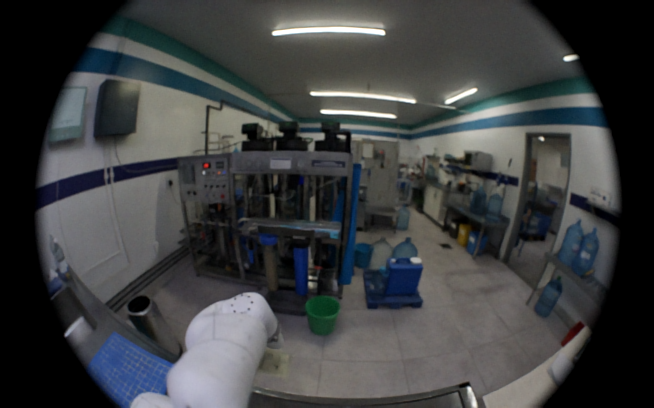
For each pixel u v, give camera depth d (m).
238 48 1.853
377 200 3.945
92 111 0.627
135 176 1.293
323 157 1.530
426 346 1.239
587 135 0.686
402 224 4.131
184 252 2.097
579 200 0.957
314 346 1.306
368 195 3.932
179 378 0.087
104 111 0.696
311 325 1.421
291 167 1.569
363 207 3.513
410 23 1.268
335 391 0.921
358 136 7.716
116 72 0.701
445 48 1.556
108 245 0.979
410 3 0.956
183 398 0.075
